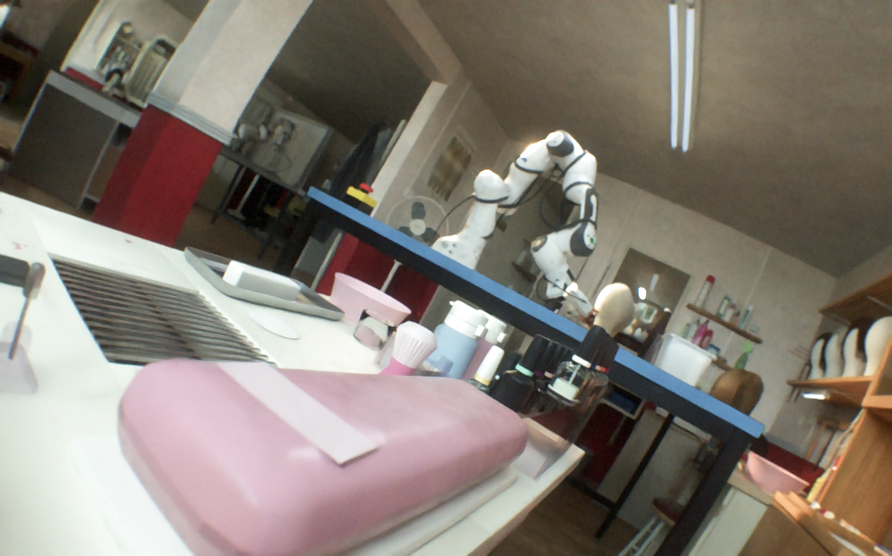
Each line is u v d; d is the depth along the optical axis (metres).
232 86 1.863
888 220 1.892
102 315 0.257
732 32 1.514
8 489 0.105
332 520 0.130
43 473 0.121
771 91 1.682
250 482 0.113
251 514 0.108
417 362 0.438
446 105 3.271
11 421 0.130
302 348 0.427
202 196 6.624
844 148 1.682
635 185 3.614
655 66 2.019
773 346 2.995
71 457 0.131
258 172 4.592
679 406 0.859
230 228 6.187
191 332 0.314
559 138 1.684
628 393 3.329
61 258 0.290
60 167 2.761
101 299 0.271
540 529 2.140
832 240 2.462
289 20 1.922
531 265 6.123
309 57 4.651
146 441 0.122
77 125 2.748
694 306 3.152
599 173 3.788
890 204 1.776
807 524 0.855
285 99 7.137
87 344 0.212
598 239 3.684
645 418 2.908
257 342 0.374
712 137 2.308
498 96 3.373
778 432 2.655
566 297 1.658
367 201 1.358
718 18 1.490
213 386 0.141
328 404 0.182
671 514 1.681
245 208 7.424
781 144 1.972
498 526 0.280
